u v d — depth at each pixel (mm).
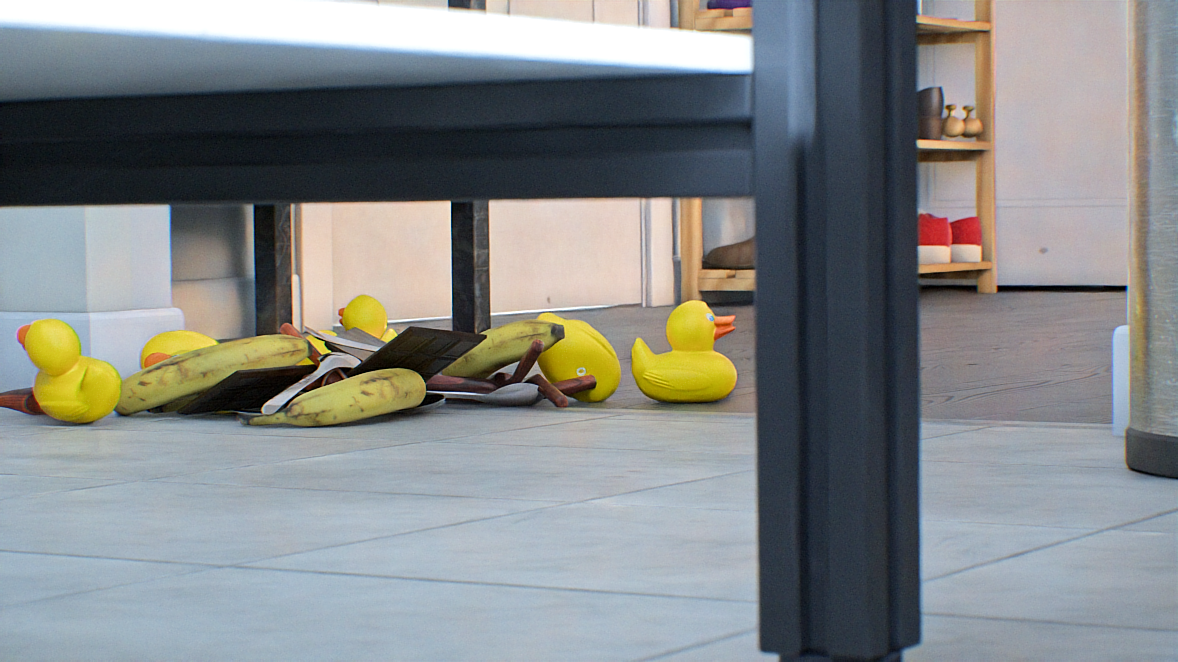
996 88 5486
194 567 1436
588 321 4354
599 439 2185
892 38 1002
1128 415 2150
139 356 2722
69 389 2376
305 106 1104
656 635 1193
